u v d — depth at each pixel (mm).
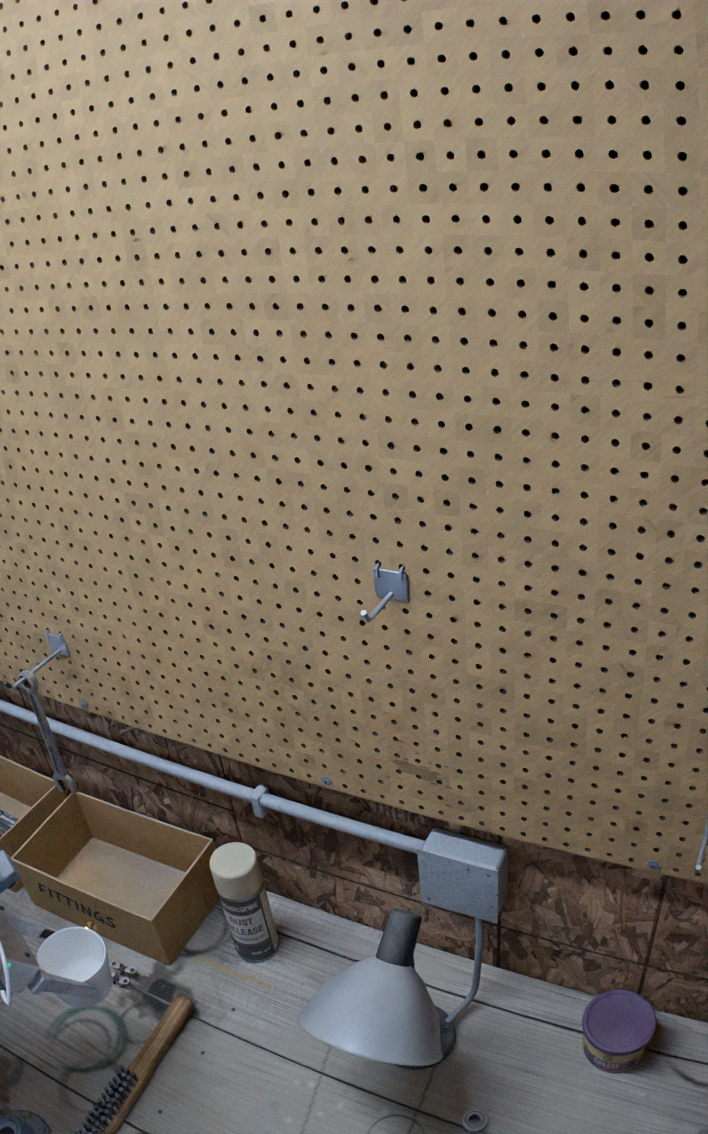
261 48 666
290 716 1053
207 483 932
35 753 1481
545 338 683
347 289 745
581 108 580
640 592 751
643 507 712
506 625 838
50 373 966
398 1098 995
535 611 814
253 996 1157
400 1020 852
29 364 976
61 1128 979
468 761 950
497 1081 998
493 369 724
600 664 807
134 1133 973
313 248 740
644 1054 995
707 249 588
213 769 1233
